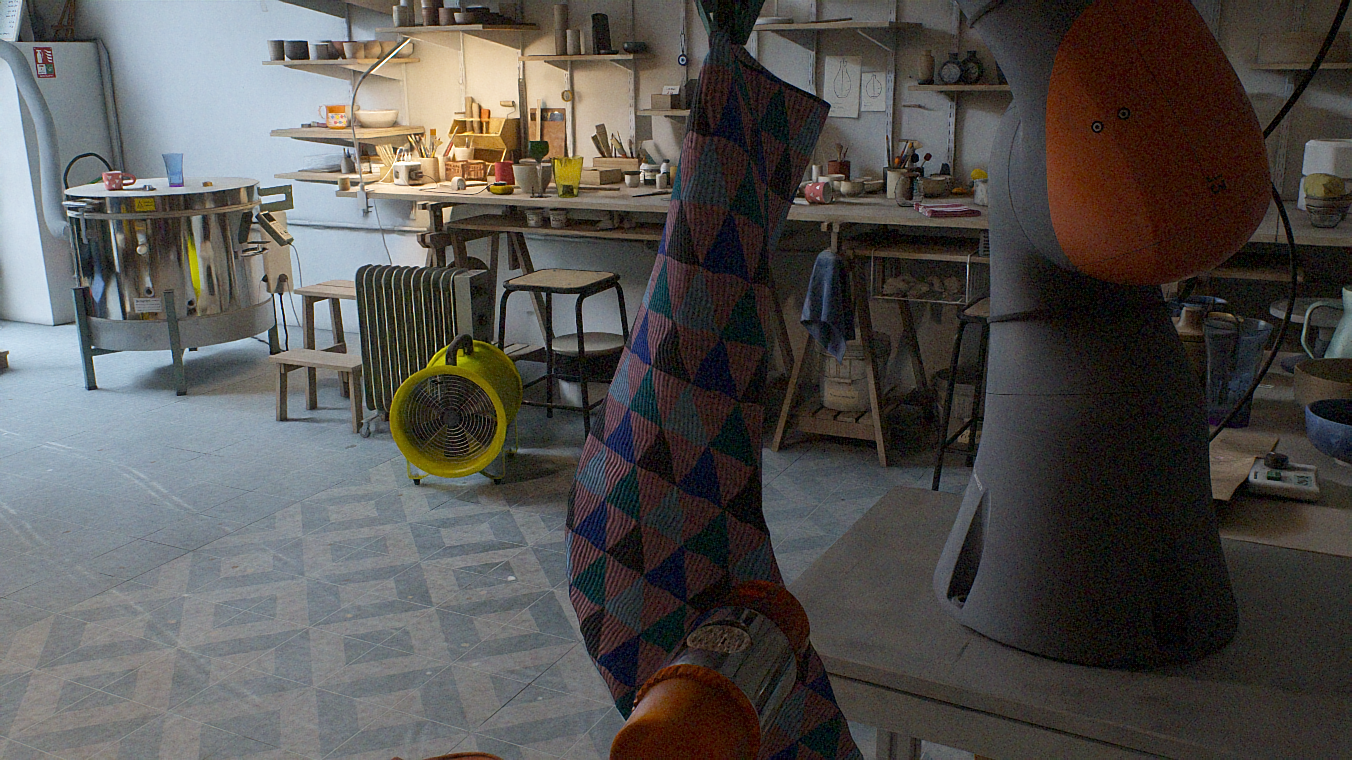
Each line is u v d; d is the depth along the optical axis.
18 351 5.862
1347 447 1.416
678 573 0.436
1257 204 0.799
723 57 0.396
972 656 0.904
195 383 5.221
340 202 5.976
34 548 3.466
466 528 3.559
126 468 4.138
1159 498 0.884
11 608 3.085
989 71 4.415
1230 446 1.535
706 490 0.427
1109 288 0.934
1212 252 0.808
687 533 0.433
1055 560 0.897
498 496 3.814
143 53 6.340
